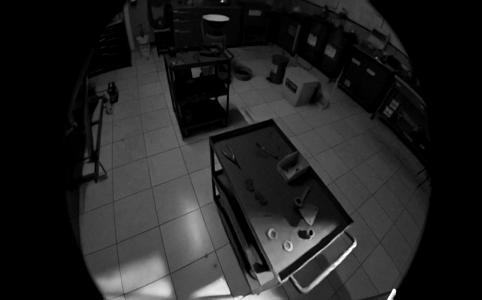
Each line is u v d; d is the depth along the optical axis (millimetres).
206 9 3314
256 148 1073
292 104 2962
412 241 1681
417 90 2377
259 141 1115
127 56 2934
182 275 1277
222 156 995
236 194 829
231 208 1173
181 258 1351
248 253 1015
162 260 1316
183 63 1579
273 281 679
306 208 817
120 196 1572
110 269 1187
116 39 2618
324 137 2564
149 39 3341
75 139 1656
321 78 3885
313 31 3739
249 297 1254
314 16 3597
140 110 2365
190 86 2004
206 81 2106
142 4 3006
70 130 1101
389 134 2962
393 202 1999
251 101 2864
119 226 1406
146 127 2177
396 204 1986
